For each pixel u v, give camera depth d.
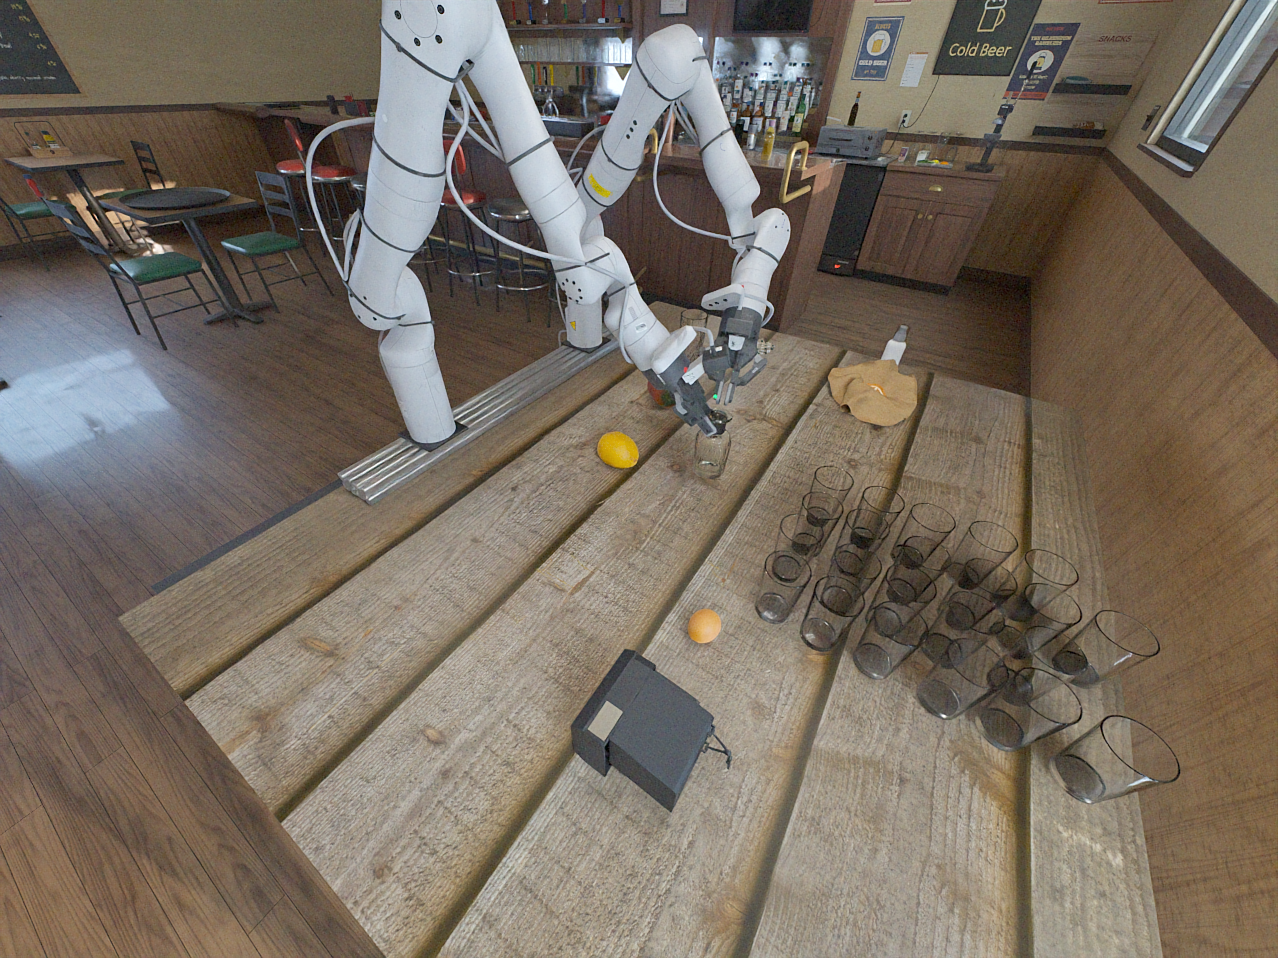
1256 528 0.866
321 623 0.697
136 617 0.698
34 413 2.491
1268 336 1.040
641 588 0.756
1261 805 0.665
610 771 0.558
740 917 0.465
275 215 5.751
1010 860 0.503
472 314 3.604
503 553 0.804
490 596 0.739
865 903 0.474
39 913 1.047
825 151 4.040
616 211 3.487
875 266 4.237
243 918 1.047
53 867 1.107
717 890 0.479
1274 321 1.042
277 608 0.715
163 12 4.498
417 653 0.665
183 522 1.932
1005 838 0.518
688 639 0.690
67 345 3.078
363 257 0.701
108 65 4.348
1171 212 1.839
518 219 3.113
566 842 0.506
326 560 0.785
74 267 4.198
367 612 0.713
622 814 0.526
